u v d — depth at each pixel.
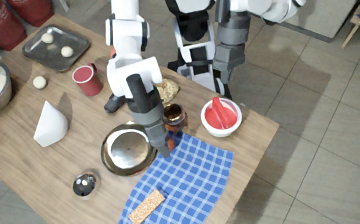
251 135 0.881
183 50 1.171
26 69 1.117
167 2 0.978
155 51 2.208
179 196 0.804
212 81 1.244
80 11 2.547
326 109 1.810
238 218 1.524
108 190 0.834
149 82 0.593
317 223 1.475
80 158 0.896
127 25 0.764
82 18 2.496
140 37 0.777
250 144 0.866
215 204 0.783
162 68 1.054
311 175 1.605
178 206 0.785
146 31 0.777
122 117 0.960
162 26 2.345
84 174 0.827
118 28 0.754
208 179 0.822
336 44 2.074
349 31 2.055
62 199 0.833
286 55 2.066
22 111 1.013
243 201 1.567
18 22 2.274
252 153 0.851
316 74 1.955
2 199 1.707
